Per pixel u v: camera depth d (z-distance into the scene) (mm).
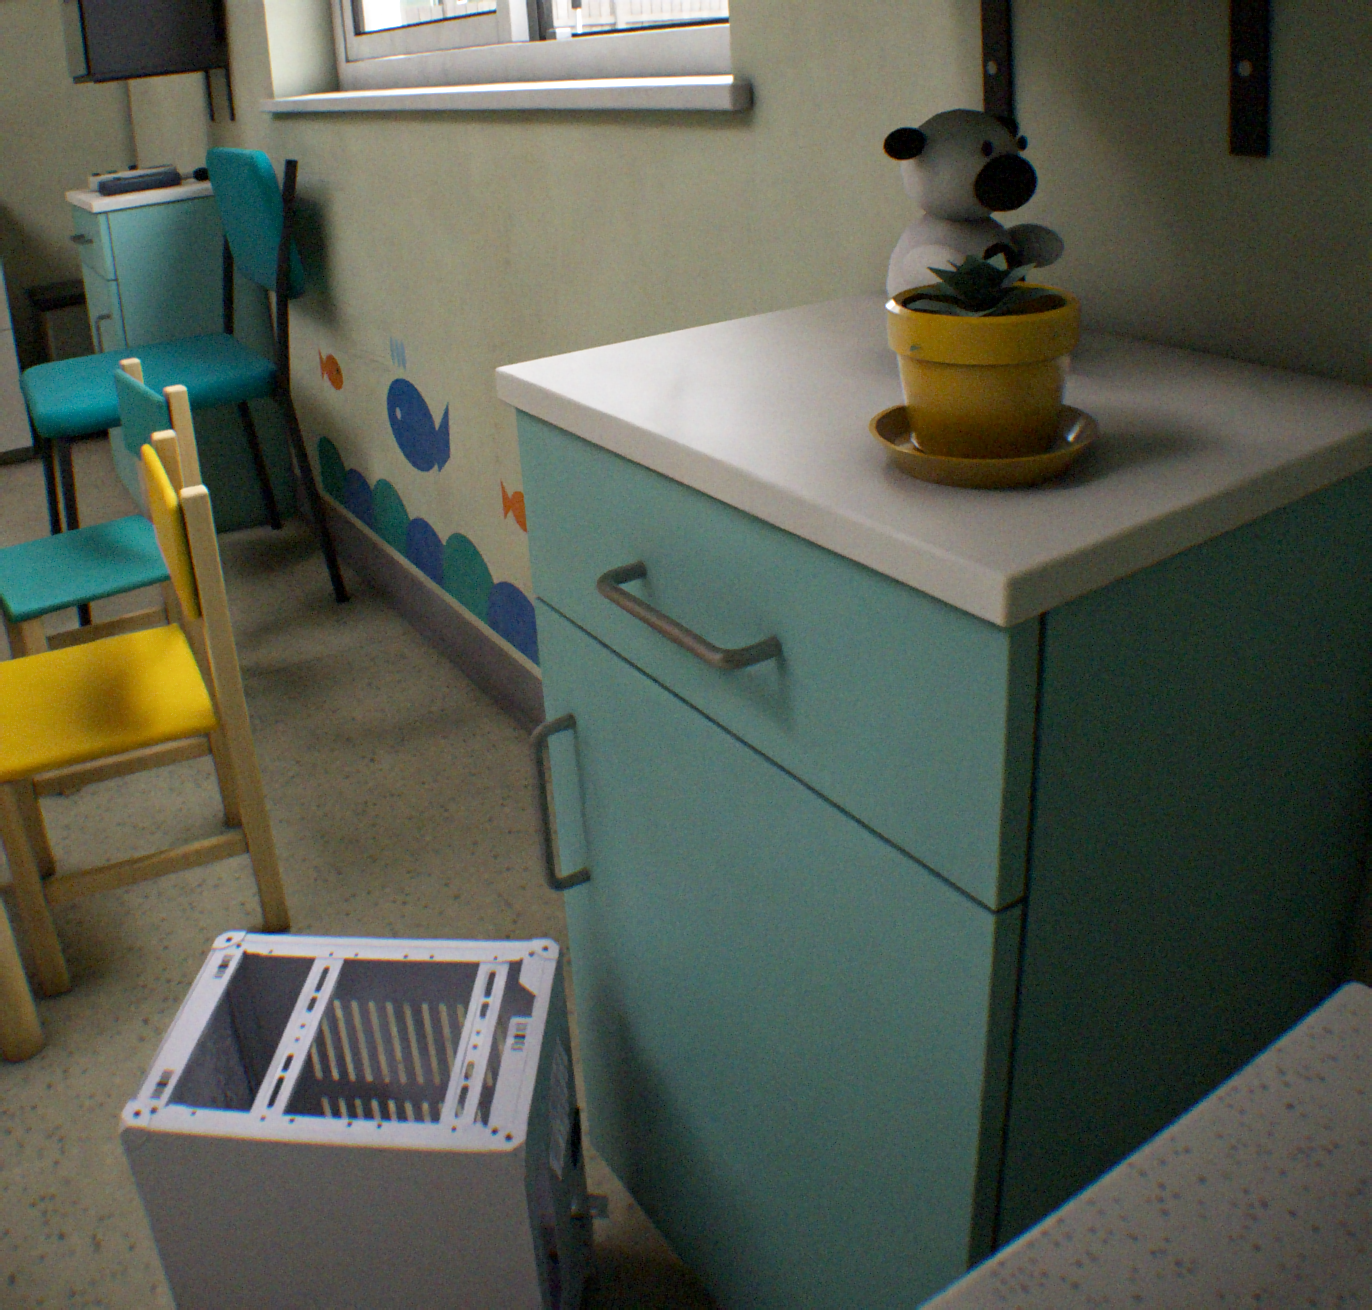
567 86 1358
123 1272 968
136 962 1376
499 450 1758
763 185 1123
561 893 1469
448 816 1645
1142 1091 620
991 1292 208
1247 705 587
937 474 564
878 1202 638
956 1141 568
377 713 1930
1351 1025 258
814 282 1087
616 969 893
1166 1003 611
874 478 584
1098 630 511
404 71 2150
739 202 1160
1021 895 525
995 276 565
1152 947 590
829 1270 699
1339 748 650
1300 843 650
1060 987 555
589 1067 984
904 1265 626
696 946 773
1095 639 511
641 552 738
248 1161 738
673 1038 830
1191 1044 636
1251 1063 254
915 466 570
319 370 2470
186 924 1443
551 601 864
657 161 1267
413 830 1618
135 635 1556
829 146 1034
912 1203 609
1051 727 508
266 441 2768
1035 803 514
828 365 788
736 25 1110
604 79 1544
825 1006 652
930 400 569
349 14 2356
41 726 1335
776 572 620
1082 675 511
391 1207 736
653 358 840
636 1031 884
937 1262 598
